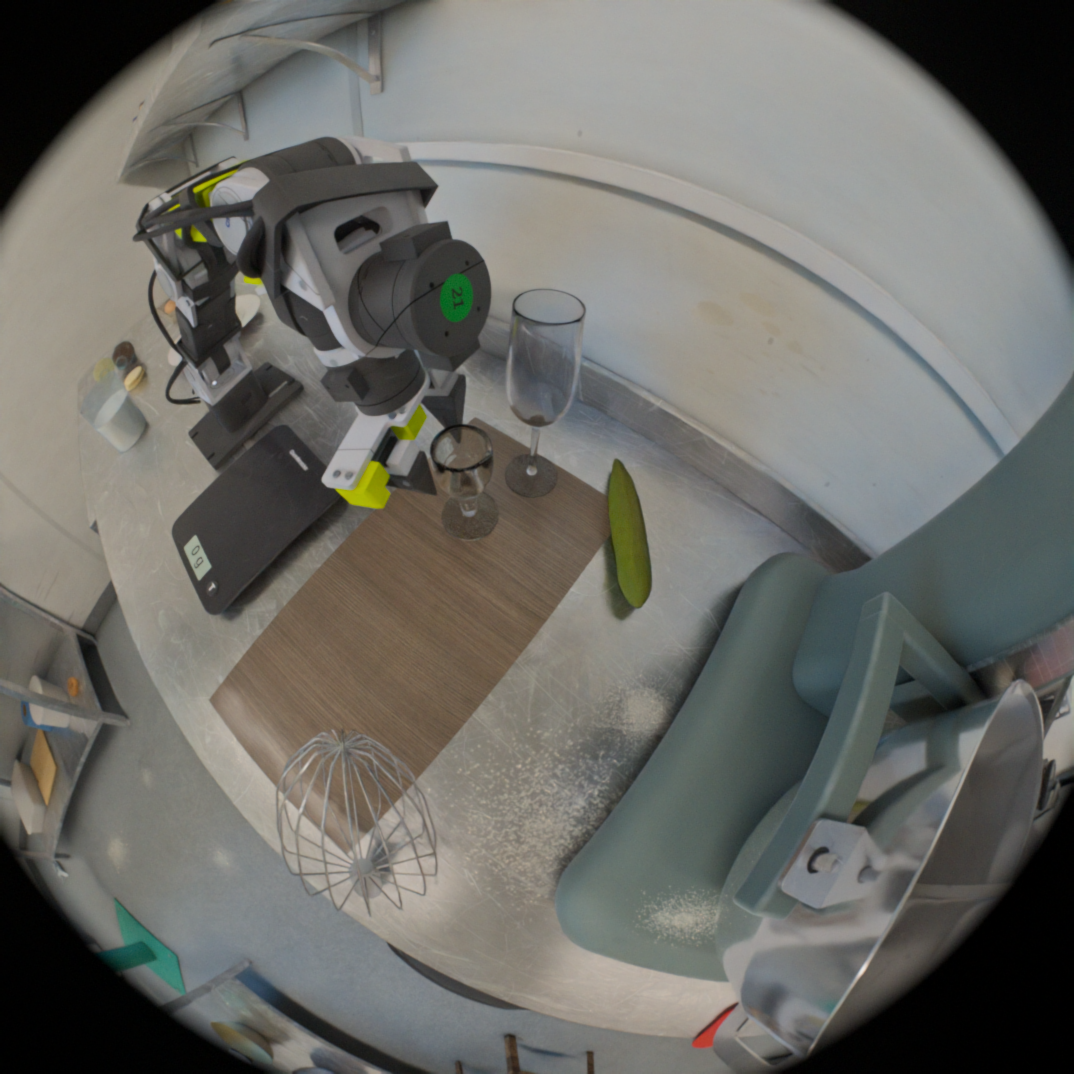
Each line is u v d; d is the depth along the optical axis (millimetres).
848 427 290
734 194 206
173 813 756
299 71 205
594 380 460
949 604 132
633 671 345
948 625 129
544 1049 378
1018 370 98
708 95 137
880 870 52
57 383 535
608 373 445
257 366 532
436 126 275
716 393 379
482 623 360
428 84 221
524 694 332
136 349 661
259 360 540
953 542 148
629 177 235
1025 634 68
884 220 131
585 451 462
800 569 325
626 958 157
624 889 194
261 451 424
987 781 69
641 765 302
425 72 205
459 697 327
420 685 329
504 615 365
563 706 328
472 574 383
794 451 358
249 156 410
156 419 519
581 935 173
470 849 259
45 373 464
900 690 158
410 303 136
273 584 364
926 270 130
